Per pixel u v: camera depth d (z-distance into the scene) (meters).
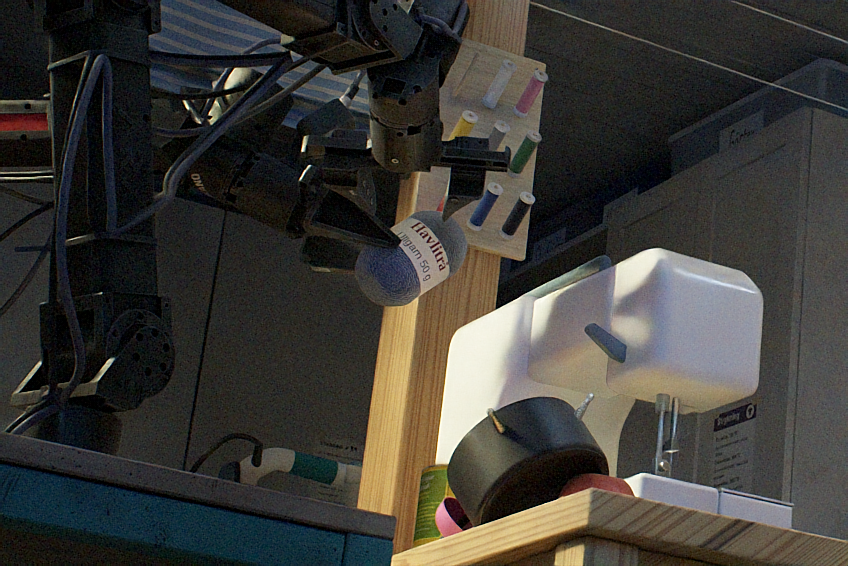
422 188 2.352
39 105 1.915
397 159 1.764
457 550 1.610
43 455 1.217
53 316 1.341
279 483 4.760
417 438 2.281
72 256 1.416
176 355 4.705
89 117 1.403
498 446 1.626
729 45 4.384
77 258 1.414
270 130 1.929
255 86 1.616
